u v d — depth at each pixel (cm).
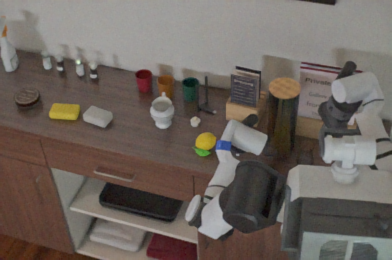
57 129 231.1
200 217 160.7
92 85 250.2
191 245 278.2
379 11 200.9
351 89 168.7
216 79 244.7
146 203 261.9
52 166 242.4
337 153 136.5
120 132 228.7
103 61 259.4
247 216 137.1
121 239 283.1
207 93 235.7
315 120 217.6
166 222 255.5
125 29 243.3
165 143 223.5
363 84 170.1
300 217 138.1
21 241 303.4
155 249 278.7
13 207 274.5
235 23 223.4
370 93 173.5
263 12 216.2
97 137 227.1
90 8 242.1
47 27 257.1
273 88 198.8
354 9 203.4
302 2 208.3
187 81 250.7
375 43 209.3
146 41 243.8
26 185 258.4
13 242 303.1
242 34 225.6
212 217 154.9
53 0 245.9
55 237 279.9
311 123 218.3
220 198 150.2
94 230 287.5
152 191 231.1
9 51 253.4
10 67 257.0
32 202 266.1
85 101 242.8
